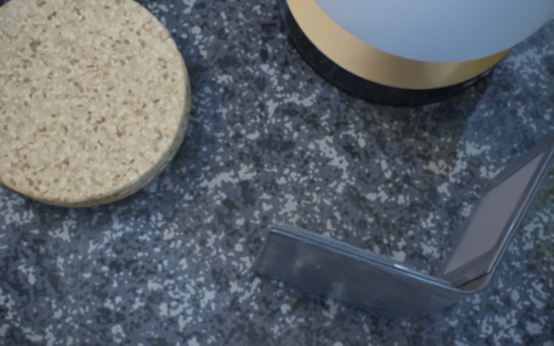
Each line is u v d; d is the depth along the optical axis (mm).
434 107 451
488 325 428
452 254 421
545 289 434
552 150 347
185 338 414
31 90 416
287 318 420
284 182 435
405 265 332
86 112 416
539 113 455
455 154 446
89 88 419
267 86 446
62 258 418
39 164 409
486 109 453
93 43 424
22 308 411
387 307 399
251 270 420
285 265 383
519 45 463
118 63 423
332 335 420
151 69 424
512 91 457
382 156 443
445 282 332
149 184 429
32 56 420
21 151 409
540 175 345
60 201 408
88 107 417
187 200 429
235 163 435
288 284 424
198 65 445
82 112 416
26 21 424
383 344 421
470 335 426
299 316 421
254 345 416
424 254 433
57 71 420
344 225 433
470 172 445
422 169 443
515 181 382
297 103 445
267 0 457
